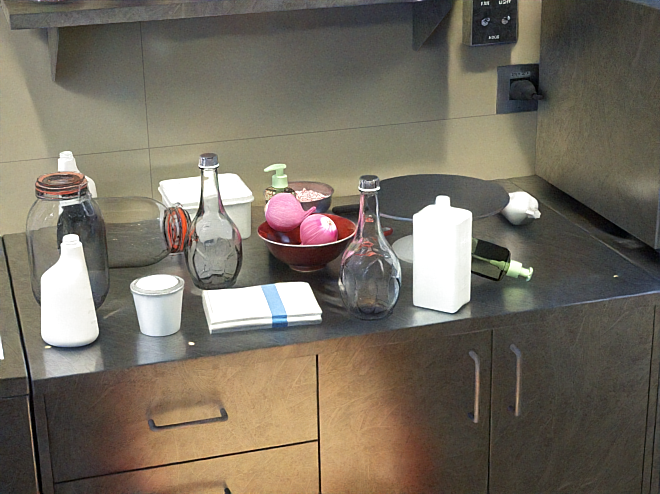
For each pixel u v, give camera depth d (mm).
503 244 2699
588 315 2442
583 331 2451
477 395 2384
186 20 2789
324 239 2566
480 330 2354
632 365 2511
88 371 2159
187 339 2274
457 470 2472
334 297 2444
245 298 2384
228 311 2332
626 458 2583
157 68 2805
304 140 2960
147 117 2834
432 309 2380
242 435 2309
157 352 2225
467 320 2338
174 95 2836
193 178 2852
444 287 2346
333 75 2929
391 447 2410
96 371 2161
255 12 2562
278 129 2933
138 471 2272
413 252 2361
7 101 2734
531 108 3097
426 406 2403
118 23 2749
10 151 2771
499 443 2480
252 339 2269
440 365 2383
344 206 2901
